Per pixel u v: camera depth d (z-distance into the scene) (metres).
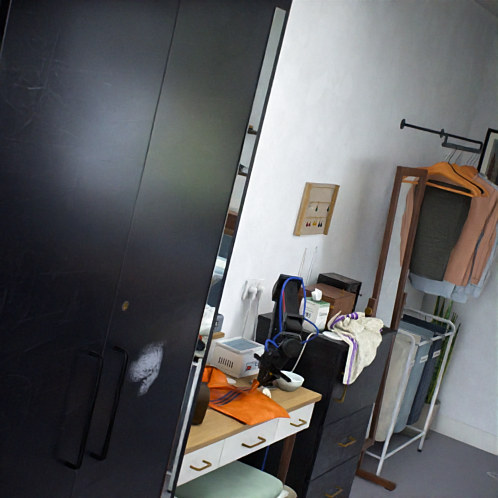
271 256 4.299
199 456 3.188
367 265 5.379
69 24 1.820
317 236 4.673
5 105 1.736
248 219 4.013
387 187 5.305
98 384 2.175
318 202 4.503
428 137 5.653
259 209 4.073
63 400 2.146
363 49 4.522
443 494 5.370
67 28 1.819
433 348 5.715
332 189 4.636
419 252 5.429
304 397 3.881
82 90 1.906
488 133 6.216
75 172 1.959
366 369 4.489
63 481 2.237
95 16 1.877
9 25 1.689
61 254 1.994
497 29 6.192
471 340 6.334
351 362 4.209
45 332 2.022
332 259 4.918
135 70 2.034
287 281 3.685
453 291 5.715
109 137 2.022
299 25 3.921
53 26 1.785
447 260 5.398
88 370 2.197
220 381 3.625
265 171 4.023
